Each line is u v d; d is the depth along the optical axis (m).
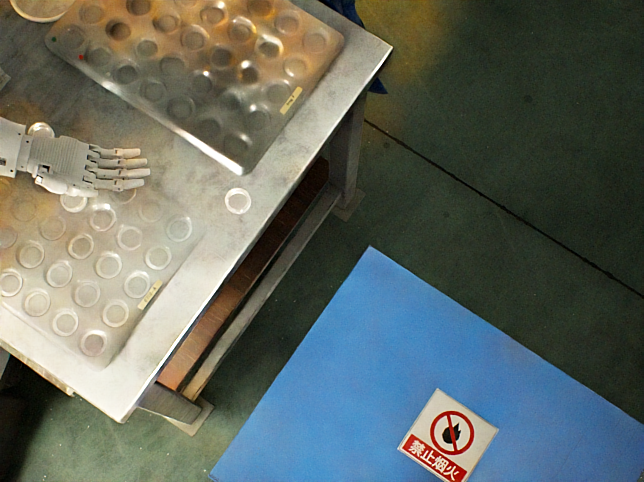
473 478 1.391
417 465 1.395
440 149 2.408
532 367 1.429
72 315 1.451
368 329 1.444
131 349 1.438
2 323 1.449
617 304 2.311
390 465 1.396
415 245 2.349
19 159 1.369
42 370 1.481
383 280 1.462
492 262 2.338
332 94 1.535
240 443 1.404
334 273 2.333
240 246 1.476
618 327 2.298
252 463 1.397
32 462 2.228
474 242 2.350
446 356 1.433
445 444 1.402
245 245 1.476
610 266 2.334
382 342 1.439
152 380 1.443
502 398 1.418
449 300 1.454
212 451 2.232
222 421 2.249
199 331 2.119
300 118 1.526
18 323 1.448
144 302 1.443
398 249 2.347
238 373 2.276
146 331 1.445
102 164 1.421
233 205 1.488
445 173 2.393
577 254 2.342
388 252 2.345
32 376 2.276
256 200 1.493
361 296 1.456
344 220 2.359
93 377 1.428
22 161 1.371
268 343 2.292
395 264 1.468
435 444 1.402
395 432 1.407
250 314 2.143
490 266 2.335
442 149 2.408
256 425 1.410
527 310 2.309
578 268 2.333
